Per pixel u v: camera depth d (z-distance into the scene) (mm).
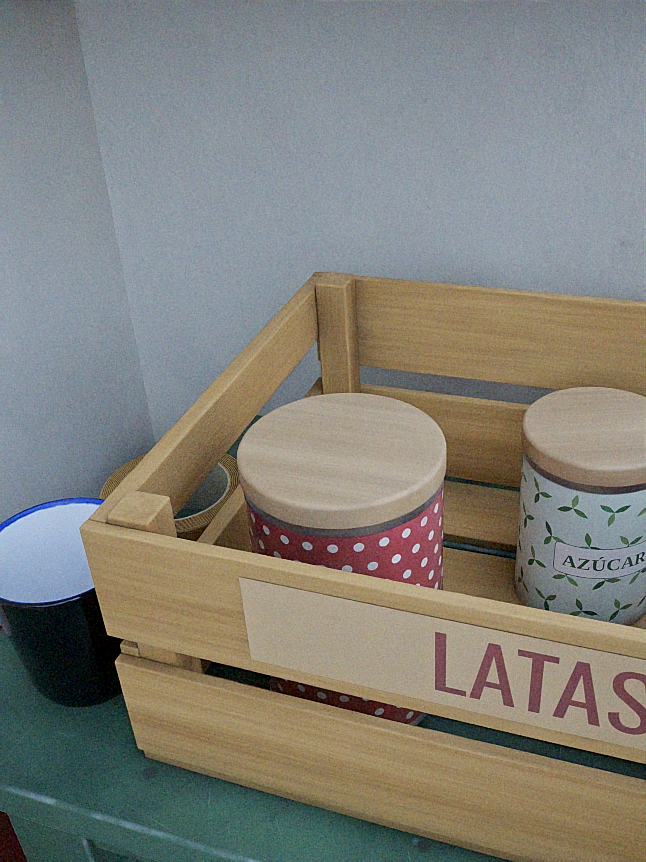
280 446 460
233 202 740
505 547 640
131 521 417
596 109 612
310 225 728
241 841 466
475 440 674
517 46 608
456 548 653
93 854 588
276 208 730
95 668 525
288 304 611
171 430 487
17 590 553
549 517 532
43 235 701
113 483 657
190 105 708
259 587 399
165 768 507
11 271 671
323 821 473
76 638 505
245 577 399
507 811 421
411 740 418
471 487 695
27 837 601
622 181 631
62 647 507
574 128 623
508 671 373
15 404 696
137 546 414
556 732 382
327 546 429
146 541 410
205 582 410
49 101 685
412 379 772
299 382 812
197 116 711
